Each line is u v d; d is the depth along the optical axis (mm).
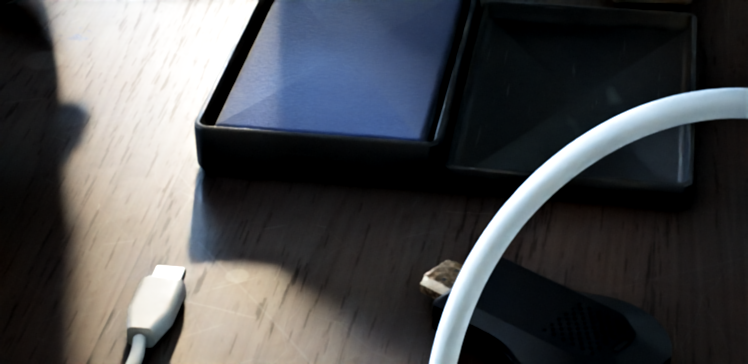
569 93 551
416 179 508
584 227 493
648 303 462
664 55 572
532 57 572
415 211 500
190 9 611
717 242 486
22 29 599
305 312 460
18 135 539
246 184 514
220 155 514
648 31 586
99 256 483
